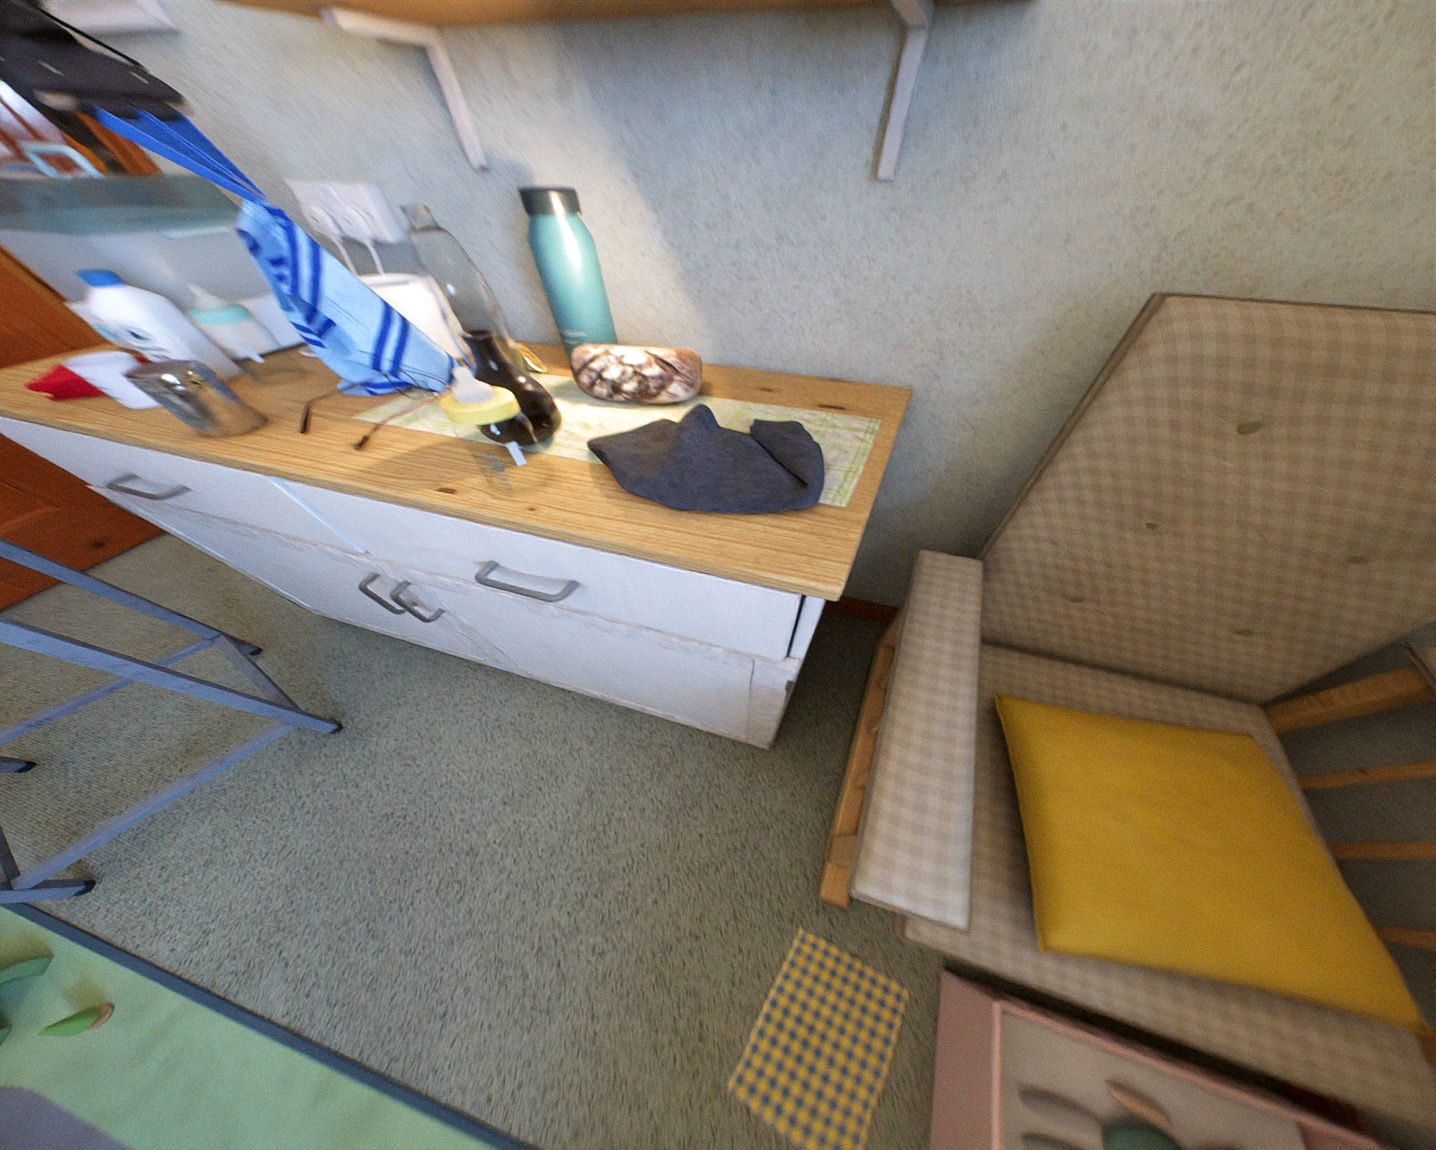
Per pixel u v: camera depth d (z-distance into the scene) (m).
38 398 0.635
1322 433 0.475
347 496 0.518
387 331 0.588
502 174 0.634
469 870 0.863
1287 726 0.768
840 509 0.461
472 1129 0.635
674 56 0.487
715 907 0.825
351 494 0.517
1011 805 0.610
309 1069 0.675
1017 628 0.778
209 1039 0.696
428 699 1.125
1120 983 0.485
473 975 0.755
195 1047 0.690
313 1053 0.686
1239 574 0.594
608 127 0.555
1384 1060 0.446
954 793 0.443
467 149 0.607
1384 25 0.357
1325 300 0.496
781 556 0.408
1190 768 0.553
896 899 0.388
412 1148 0.623
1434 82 0.371
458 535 0.517
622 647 0.690
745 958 0.774
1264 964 0.439
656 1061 0.687
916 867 0.399
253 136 0.692
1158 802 0.523
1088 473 0.571
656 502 0.467
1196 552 0.593
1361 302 0.489
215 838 0.898
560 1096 0.661
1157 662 0.738
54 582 1.385
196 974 0.753
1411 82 0.374
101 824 0.914
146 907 0.817
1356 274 0.473
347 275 0.541
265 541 0.774
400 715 1.093
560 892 0.839
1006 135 0.464
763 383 0.700
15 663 1.189
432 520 0.503
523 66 0.530
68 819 0.921
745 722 0.858
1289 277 0.489
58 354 1.266
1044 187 0.487
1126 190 0.471
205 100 0.669
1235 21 0.374
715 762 1.018
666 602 0.502
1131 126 0.435
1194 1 0.372
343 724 1.075
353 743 1.041
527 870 0.864
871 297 0.626
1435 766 0.575
